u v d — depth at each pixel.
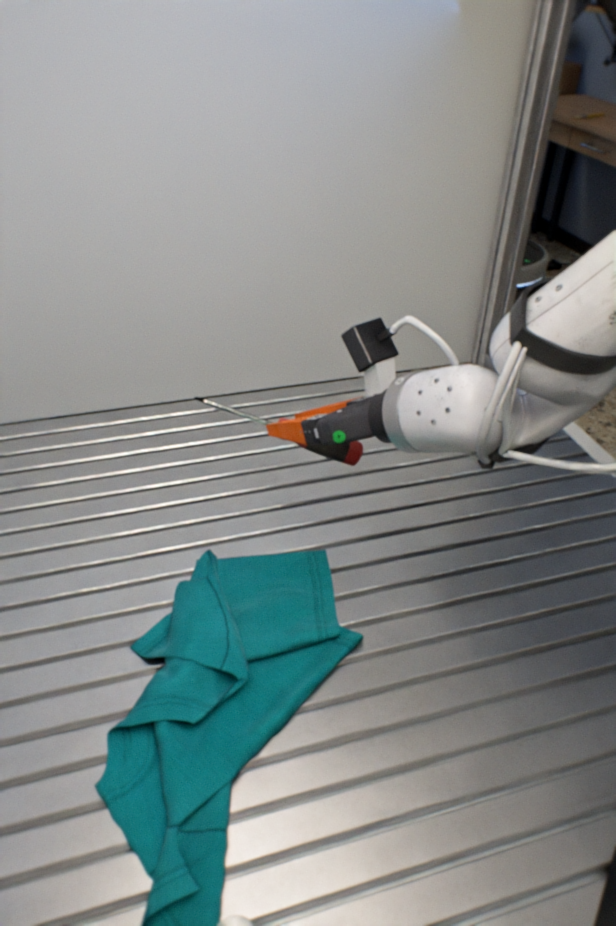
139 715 0.681
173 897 0.557
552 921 0.565
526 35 1.005
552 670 0.759
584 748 0.687
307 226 1.068
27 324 1.026
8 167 0.907
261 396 1.188
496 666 0.761
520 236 1.141
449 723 0.704
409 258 1.149
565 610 0.840
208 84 0.921
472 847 0.609
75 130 0.906
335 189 1.049
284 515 0.948
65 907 0.563
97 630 0.785
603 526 0.948
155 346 1.104
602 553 0.906
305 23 0.915
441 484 1.011
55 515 0.935
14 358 1.049
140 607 0.814
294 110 0.970
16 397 1.084
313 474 1.021
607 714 0.732
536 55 0.994
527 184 1.100
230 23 0.890
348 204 1.068
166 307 1.074
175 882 0.566
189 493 0.979
